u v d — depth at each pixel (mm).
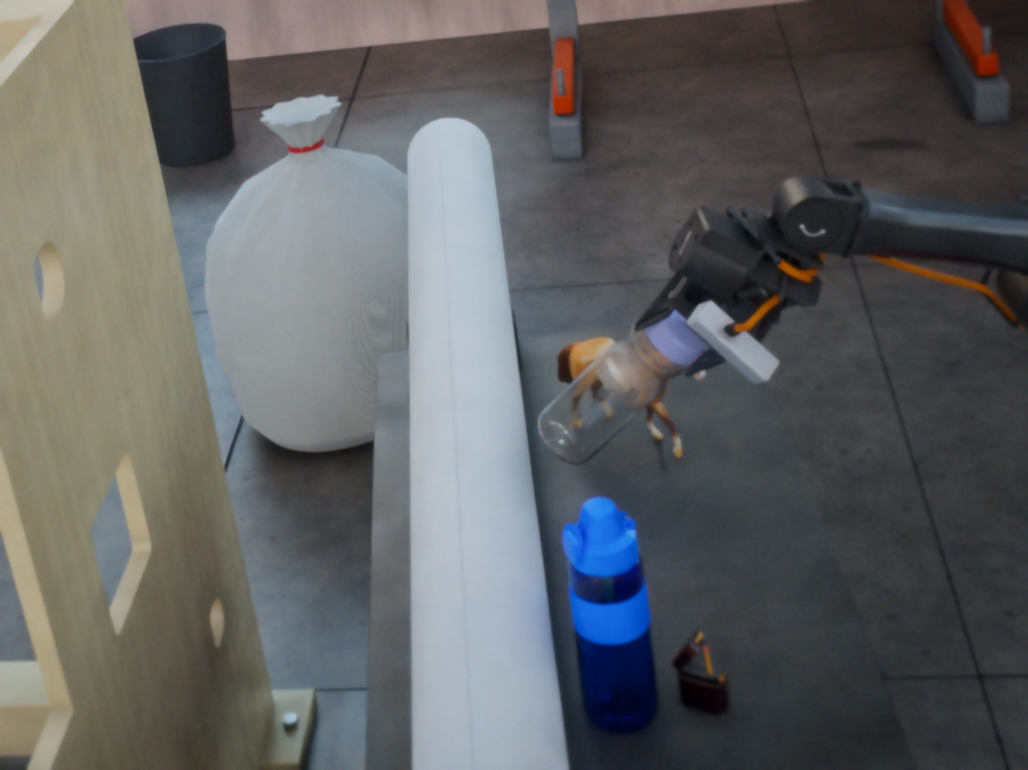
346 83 5150
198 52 4587
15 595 3005
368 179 3167
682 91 4649
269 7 5438
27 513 1683
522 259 3880
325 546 2987
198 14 5487
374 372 3159
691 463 2016
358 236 3088
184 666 2152
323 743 2531
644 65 4877
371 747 1665
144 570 2027
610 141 4416
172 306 2236
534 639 1559
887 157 4055
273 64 5425
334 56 5398
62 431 1798
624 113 4573
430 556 1685
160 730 2035
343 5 5395
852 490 2885
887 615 2585
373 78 5151
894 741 1560
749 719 1616
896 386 3152
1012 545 2686
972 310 3354
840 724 1590
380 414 2233
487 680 1483
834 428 3061
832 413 3106
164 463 2142
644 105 4602
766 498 1929
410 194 2554
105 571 3027
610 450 2069
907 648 2512
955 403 3070
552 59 5047
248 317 3133
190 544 2224
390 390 2286
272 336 3127
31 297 1743
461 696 1473
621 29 5188
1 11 2072
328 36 5447
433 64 5178
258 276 3114
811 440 3039
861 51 4701
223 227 3192
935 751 2319
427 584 1650
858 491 2879
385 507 2036
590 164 4303
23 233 1737
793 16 5044
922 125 4189
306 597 2862
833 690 1632
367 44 5437
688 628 1748
